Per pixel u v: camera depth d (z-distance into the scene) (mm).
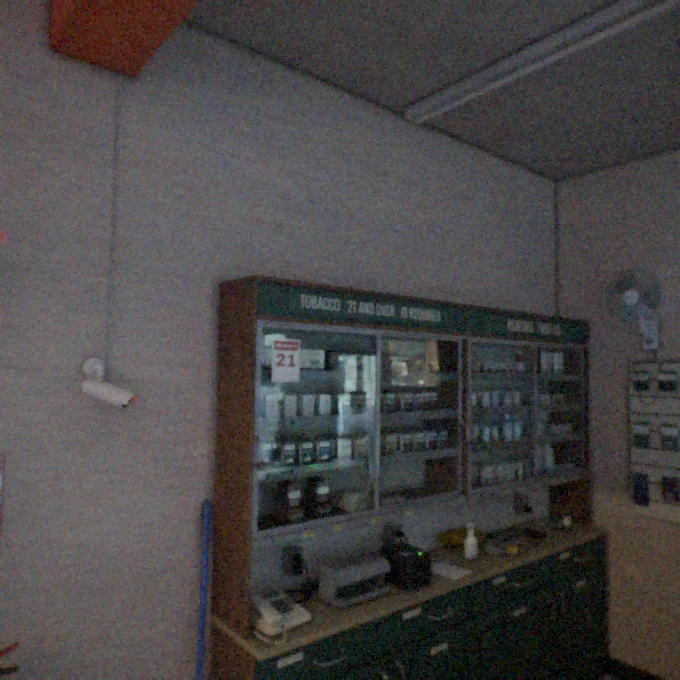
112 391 1752
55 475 1769
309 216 2441
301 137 2428
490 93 2603
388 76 2468
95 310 1863
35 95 1769
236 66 2235
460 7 1993
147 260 1980
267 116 2320
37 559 1729
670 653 3085
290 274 2367
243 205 2234
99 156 1887
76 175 1839
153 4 1565
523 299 3476
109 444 1877
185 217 2076
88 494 1830
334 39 2198
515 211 3452
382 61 2349
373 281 2671
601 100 2653
